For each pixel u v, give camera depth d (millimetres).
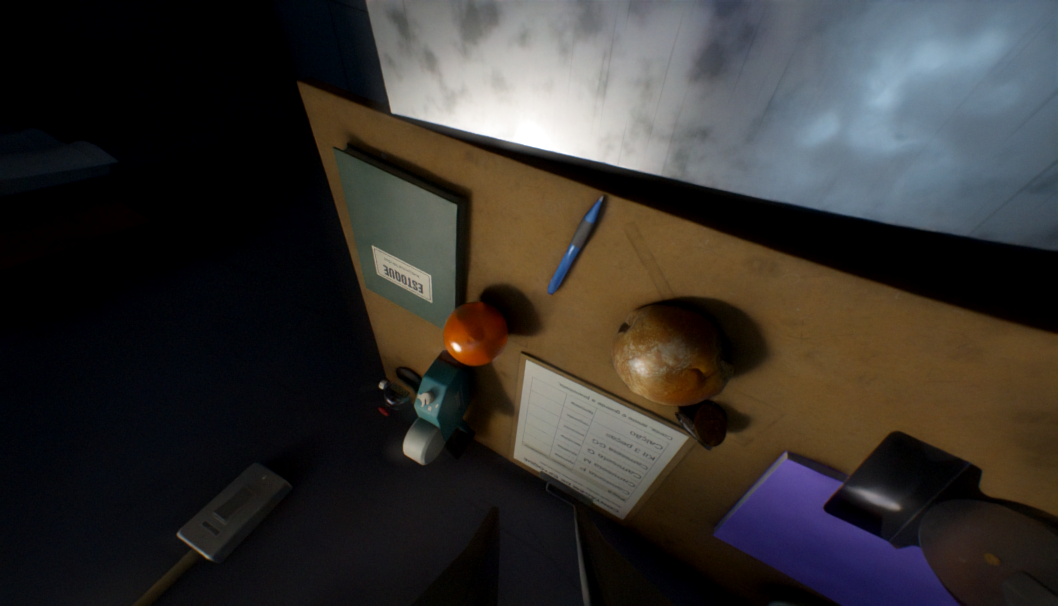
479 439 748
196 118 1308
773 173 226
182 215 1147
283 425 752
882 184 209
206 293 956
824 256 271
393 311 590
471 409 679
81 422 729
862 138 201
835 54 188
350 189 426
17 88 1026
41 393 760
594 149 266
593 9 219
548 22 233
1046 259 533
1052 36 165
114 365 807
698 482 489
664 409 433
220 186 1267
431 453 558
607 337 404
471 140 341
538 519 684
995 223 202
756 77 204
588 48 231
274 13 1379
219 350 851
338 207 487
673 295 333
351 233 510
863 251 727
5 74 1008
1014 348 249
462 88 285
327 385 819
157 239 1067
